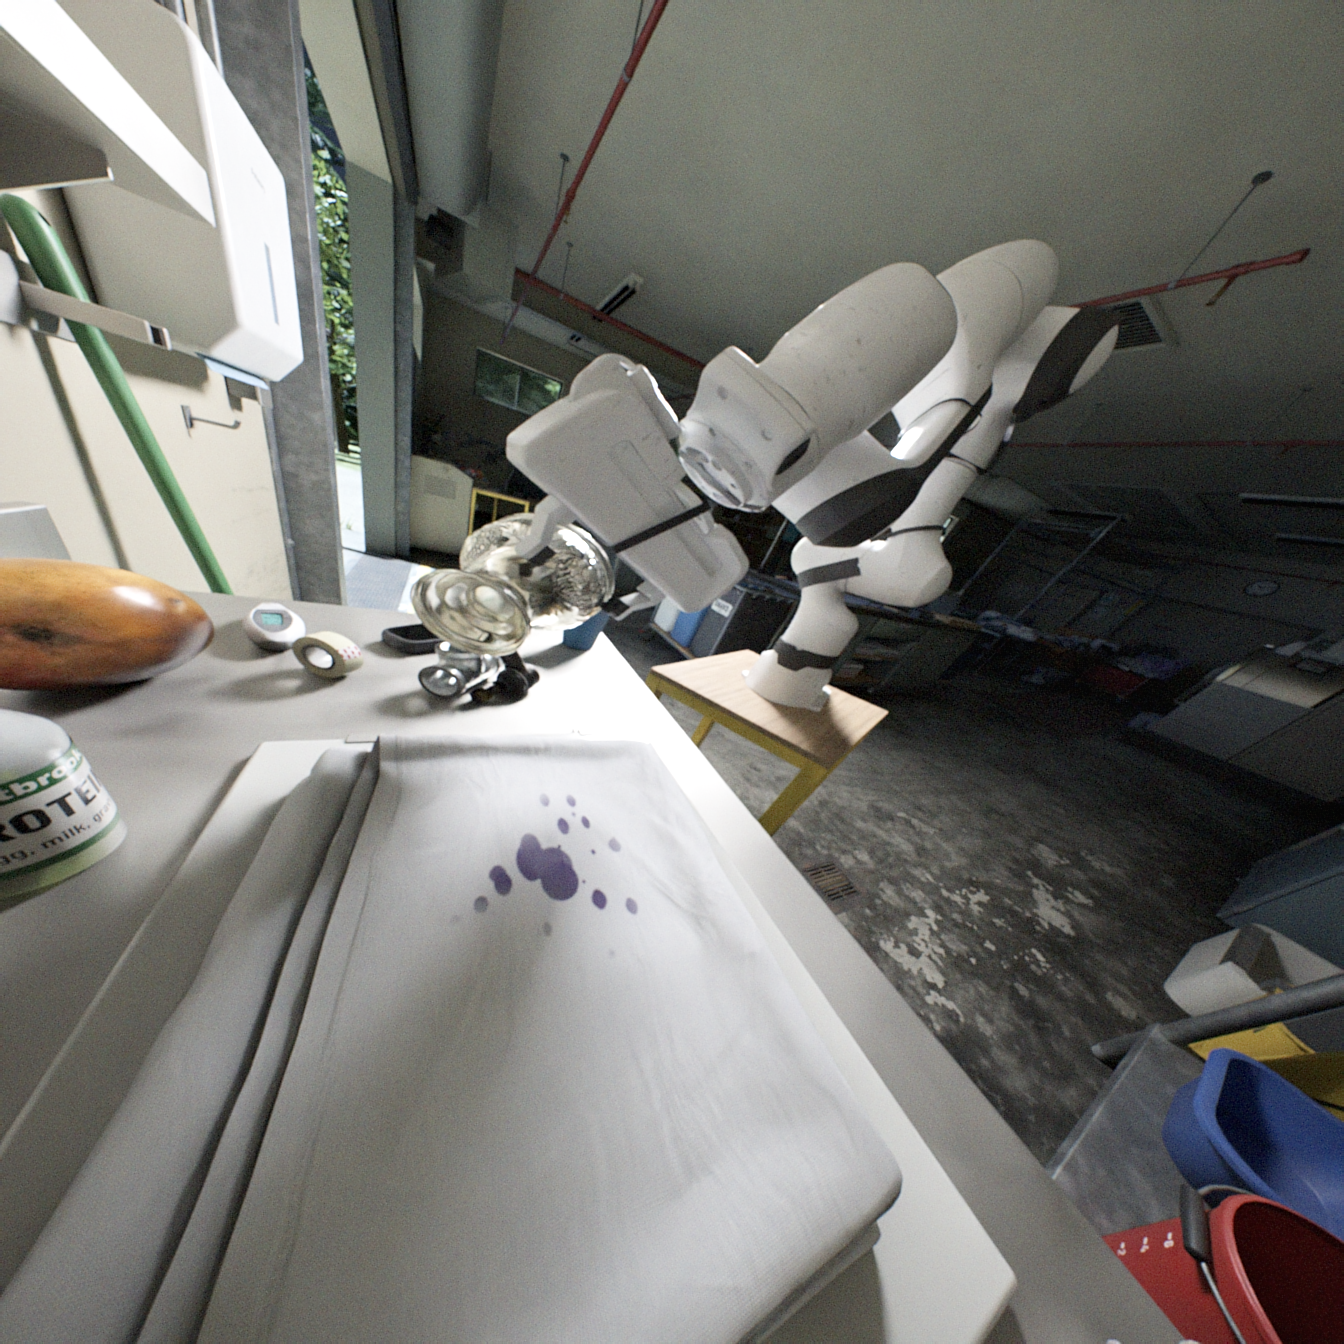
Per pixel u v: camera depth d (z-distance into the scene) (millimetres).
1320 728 3180
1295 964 1334
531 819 245
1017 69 1464
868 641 3062
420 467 3416
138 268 466
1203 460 3946
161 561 615
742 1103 153
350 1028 140
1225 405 3021
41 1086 132
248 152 500
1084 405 3559
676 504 264
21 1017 151
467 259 2743
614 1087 147
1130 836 2179
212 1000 138
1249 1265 524
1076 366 426
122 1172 106
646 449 226
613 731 421
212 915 186
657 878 235
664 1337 102
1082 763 3127
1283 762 3308
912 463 341
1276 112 1388
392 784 249
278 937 162
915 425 390
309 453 1008
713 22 1575
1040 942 1307
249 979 146
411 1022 146
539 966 173
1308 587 6177
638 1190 128
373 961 160
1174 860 2056
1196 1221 477
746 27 1561
